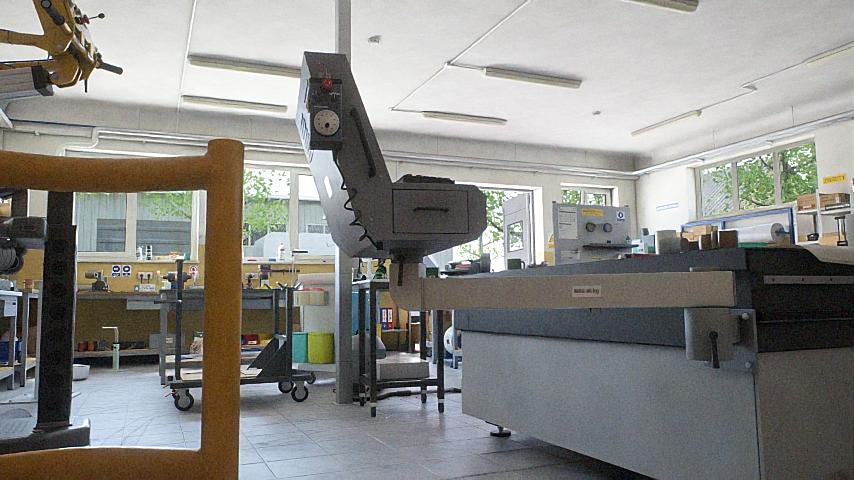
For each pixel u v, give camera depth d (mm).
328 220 2118
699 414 1935
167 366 5798
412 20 5758
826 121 8062
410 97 7922
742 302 1779
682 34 6153
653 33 6119
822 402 1844
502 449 3064
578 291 1713
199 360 5942
